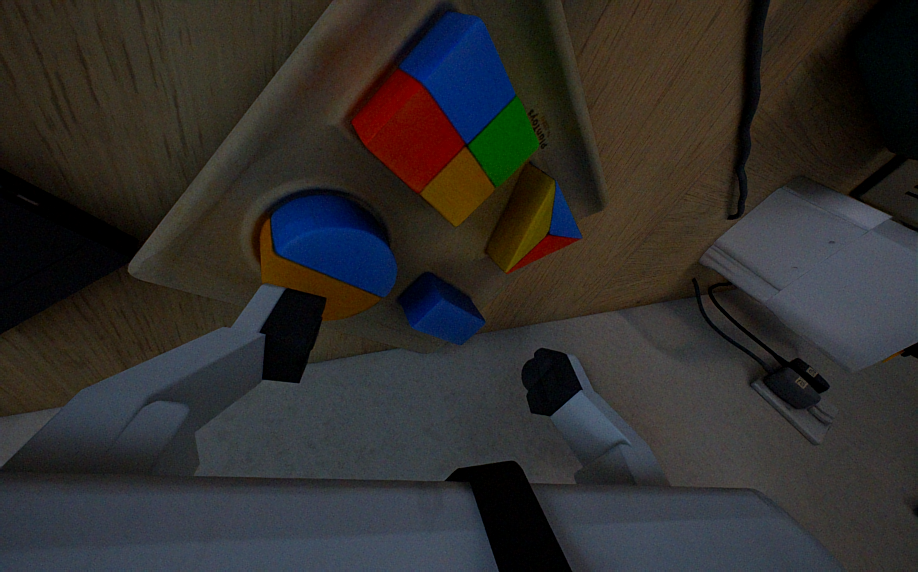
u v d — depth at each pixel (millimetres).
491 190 124
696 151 229
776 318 659
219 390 59
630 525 56
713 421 331
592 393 96
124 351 145
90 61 80
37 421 148
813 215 331
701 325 497
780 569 64
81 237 97
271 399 191
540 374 104
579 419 95
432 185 110
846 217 319
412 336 208
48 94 81
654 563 53
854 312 308
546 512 51
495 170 118
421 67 90
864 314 303
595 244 265
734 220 370
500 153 114
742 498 77
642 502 62
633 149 197
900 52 189
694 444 295
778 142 275
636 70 155
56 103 82
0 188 84
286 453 174
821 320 324
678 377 367
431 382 241
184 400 52
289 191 109
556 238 171
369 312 172
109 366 147
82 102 84
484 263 194
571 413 97
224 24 85
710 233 367
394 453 194
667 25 144
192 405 55
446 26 92
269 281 103
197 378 52
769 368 420
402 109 88
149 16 79
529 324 329
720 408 352
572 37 129
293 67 89
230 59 91
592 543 51
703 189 278
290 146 101
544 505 52
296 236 98
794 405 392
